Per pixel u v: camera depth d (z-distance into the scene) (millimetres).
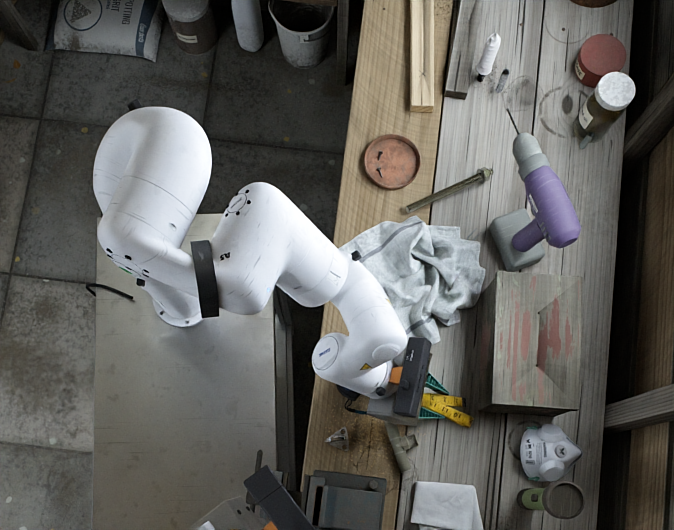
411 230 1085
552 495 900
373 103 1164
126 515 1122
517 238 1062
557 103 1163
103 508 1124
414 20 1162
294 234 633
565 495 900
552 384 993
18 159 2067
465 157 1150
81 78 2103
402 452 1059
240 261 601
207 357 1158
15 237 2033
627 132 1149
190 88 2096
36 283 2014
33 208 2046
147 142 598
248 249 603
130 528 1119
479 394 1086
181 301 1068
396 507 1071
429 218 1152
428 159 1150
